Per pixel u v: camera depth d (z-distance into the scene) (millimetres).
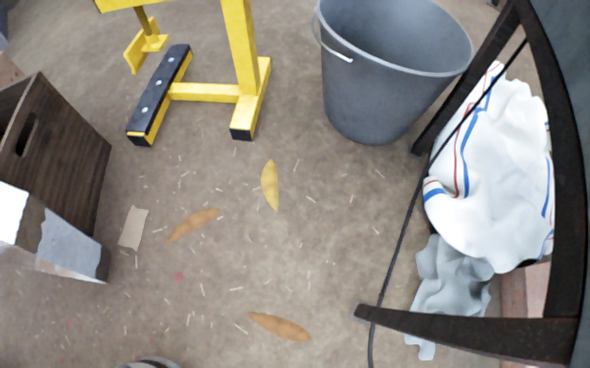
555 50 116
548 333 74
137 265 499
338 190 552
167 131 616
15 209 234
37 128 348
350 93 443
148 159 589
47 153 380
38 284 471
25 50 884
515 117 543
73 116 449
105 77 711
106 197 556
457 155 494
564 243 88
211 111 634
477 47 750
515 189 481
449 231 460
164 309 467
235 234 522
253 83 553
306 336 446
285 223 529
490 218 445
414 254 499
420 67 531
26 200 249
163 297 476
